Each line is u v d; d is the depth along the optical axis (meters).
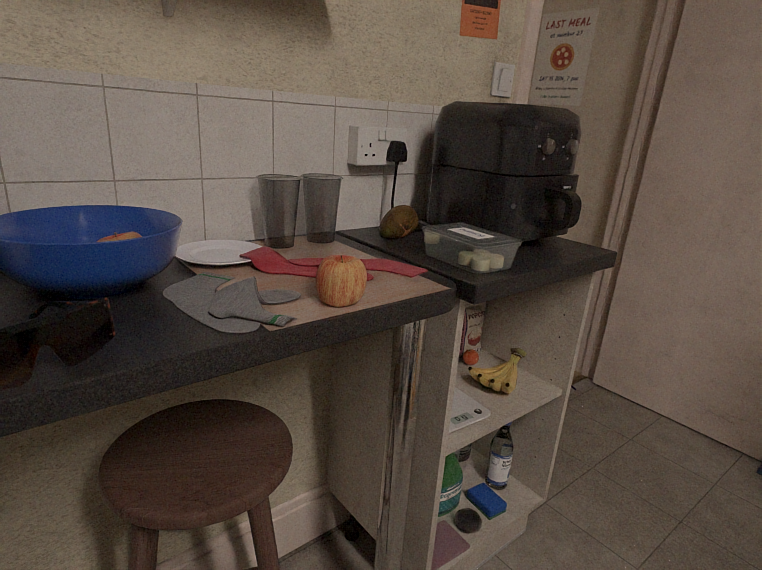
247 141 0.980
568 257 1.091
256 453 0.801
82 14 0.768
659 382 2.192
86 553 1.037
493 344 1.490
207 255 0.900
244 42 0.929
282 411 1.254
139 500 0.692
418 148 1.268
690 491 1.761
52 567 1.000
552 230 1.152
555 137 1.048
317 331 0.667
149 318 0.643
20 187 0.776
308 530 1.425
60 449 0.940
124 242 0.636
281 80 0.995
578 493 1.708
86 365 0.523
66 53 0.769
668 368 2.152
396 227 1.110
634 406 2.271
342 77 1.079
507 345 1.449
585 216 2.479
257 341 0.611
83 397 0.501
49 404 0.483
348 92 1.099
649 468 1.863
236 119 0.953
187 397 1.074
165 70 0.860
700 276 2.000
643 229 2.140
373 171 1.199
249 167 0.998
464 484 1.468
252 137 0.984
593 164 2.406
